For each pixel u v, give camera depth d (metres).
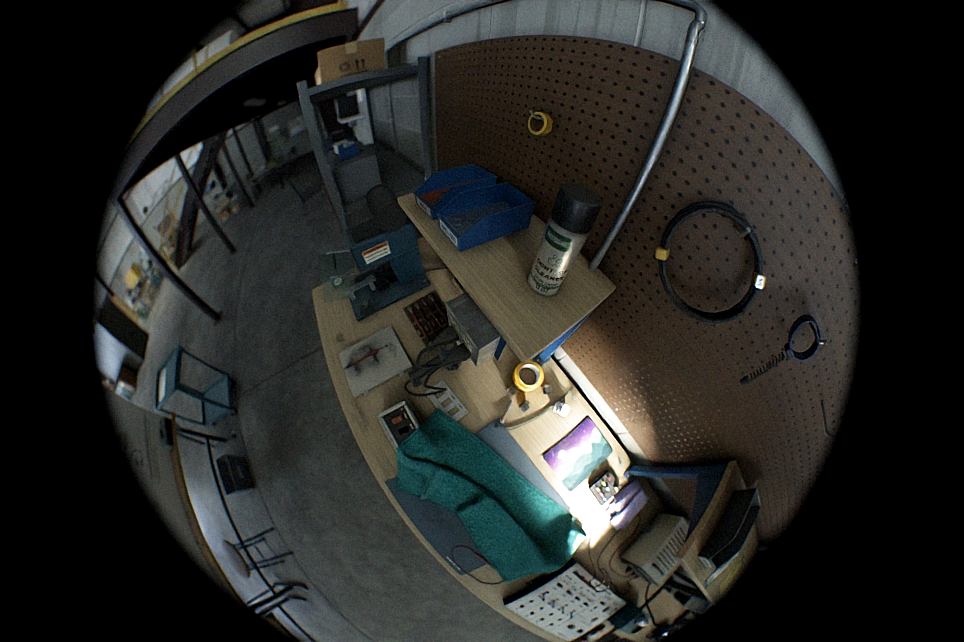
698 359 0.278
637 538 0.349
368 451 0.579
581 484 0.538
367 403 0.674
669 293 0.255
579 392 0.774
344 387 0.694
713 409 0.248
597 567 0.304
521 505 0.502
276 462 0.997
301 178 3.881
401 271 0.880
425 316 0.868
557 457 0.600
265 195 3.608
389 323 0.857
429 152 0.849
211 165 1.927
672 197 0.228
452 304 0.403
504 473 0.569
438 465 0.556
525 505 0.501
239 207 3.205
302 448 1.142
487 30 0.257
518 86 0.327
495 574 0.336
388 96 0.881
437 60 0.429
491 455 0.603
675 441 0.362
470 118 0.516
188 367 1.116
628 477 0.526
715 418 0.242
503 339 0.372
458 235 0.410
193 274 2.051
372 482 1.112
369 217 0.616
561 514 0.473
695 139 0.139
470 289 0.392
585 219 0.244
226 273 2.085
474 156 0.611
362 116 1.580
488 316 0.377
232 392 1.210
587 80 0.213
